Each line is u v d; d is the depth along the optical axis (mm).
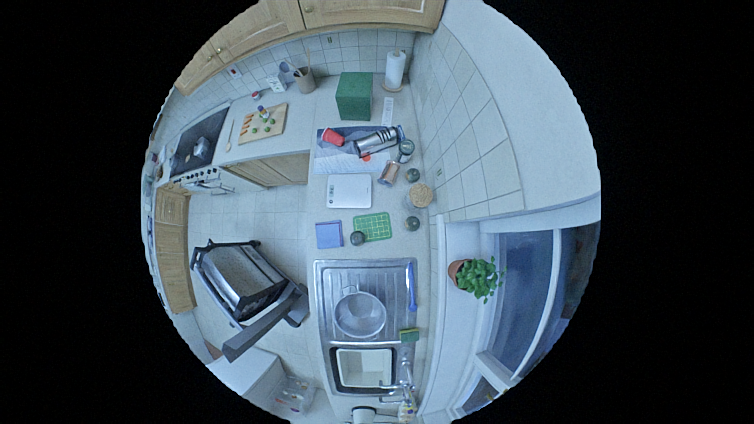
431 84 596
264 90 935
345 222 781
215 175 1044
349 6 305
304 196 1733
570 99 61
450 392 451
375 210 790
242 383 559
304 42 636
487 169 338
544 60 71
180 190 1319
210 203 1724
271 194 1738
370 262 749
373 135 752
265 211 1707
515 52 141
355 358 804
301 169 1217
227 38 239
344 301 681
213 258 890
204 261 852
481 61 264
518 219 387
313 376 1361
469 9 165
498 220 485
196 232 1654
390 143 802
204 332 1345
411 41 672
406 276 743
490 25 150
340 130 860
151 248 698
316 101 899
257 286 1044
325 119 874
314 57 766
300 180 1481
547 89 114
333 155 835
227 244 1145
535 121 175
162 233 1002
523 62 138
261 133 844
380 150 833
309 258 753
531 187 214
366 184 792
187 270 1471
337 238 759
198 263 793
